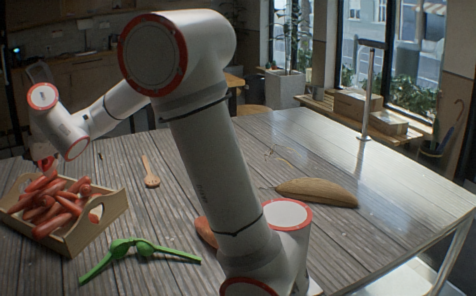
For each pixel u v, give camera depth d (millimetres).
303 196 1112
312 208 1081
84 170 1310
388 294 1318
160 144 1563
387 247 880
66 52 4109
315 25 3573
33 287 690
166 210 1067
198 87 435
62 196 973
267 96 3985
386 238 918
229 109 2039
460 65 2085
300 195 1114
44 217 899
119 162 1385
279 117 1918
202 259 858
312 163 1383
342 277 786
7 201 940
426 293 1294
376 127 2632
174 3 4496
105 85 4198
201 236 949
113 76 4205
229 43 511
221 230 510
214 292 749
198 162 474
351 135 1672
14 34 3726
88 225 878
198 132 459
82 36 4267
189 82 430
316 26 3561
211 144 466
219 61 475
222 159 475
